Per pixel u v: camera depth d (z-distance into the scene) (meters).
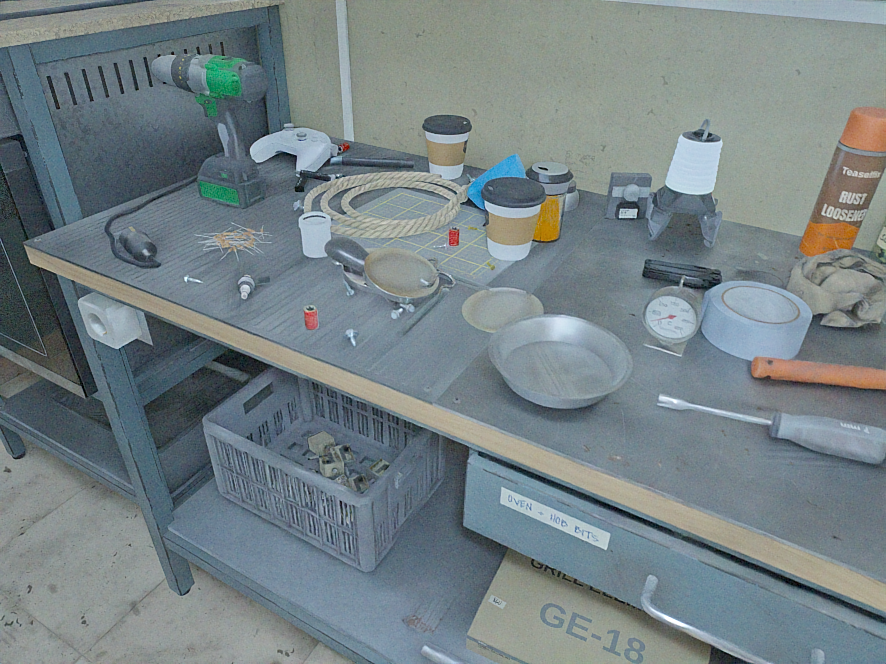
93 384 1.212
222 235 0.950
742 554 0.589
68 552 1.534
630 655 1.066
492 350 0.674
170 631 1.375
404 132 1.303
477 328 0.753
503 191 0.862
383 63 1.251
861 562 0.508
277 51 1.315
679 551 0.607
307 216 0.915
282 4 1.302
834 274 0.787
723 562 0.596
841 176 0.871
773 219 1.033
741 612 0.604
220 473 1.333
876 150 0.837
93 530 1.588
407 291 0.805
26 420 1.646
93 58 1.046
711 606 0.619
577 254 0.944
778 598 0.574
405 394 0.676
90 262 0.894
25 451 1.807
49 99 1.005
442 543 1.297
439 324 0.780
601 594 1.158
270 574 1.229
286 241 0.959
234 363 1.864
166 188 1.124
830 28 0.879
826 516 0.546
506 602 1.140
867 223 0.969
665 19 0.973
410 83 1.243
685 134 0.940
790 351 0.725
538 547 0.707
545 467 0.623
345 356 0.721
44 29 0.910
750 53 0.939
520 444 0.625
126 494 1.481
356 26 1.242
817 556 0.516
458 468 1.469
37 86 0.933
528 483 0.673
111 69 1.078
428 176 1.165
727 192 1.048
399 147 1.327
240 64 0.928
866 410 0.662
